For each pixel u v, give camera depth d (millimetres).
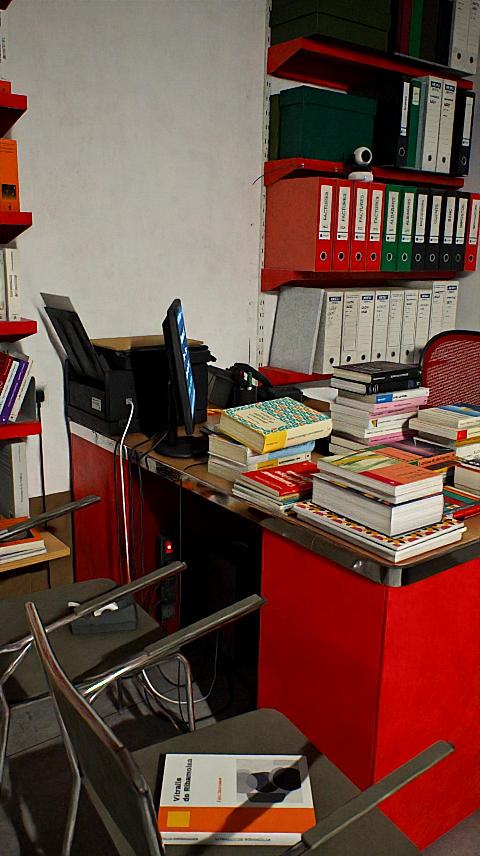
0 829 1669
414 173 2981
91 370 2222
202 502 2353
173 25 2415
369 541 1382
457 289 3186
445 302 3154
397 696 1448
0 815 1710
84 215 2360
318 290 2726
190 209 2598
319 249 2604
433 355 2878
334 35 2499
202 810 1118
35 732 2002
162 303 2606
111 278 2464
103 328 2484
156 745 1292
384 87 2757
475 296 3244
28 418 2185
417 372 1960
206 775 1191
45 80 2198
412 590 1405
